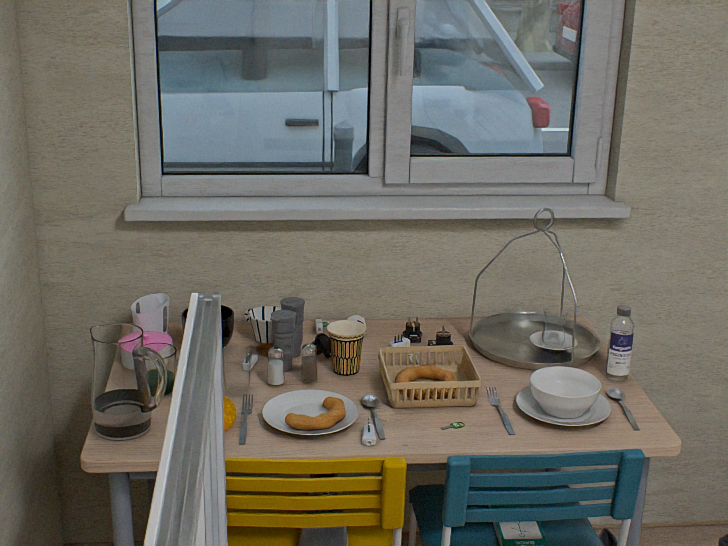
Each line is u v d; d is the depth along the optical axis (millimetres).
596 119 2586
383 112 2553
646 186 2612
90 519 2792
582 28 2540
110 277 2566
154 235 2540
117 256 2550
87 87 2405
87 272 2557
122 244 2540
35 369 2489
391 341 2525
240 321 2626
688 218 2652
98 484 2759
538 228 2411
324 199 2586
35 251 2503
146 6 2418
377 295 2647
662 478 2913
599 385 2158
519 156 2638
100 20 2357
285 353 2325
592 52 2527
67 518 2785
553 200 2621
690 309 2741
